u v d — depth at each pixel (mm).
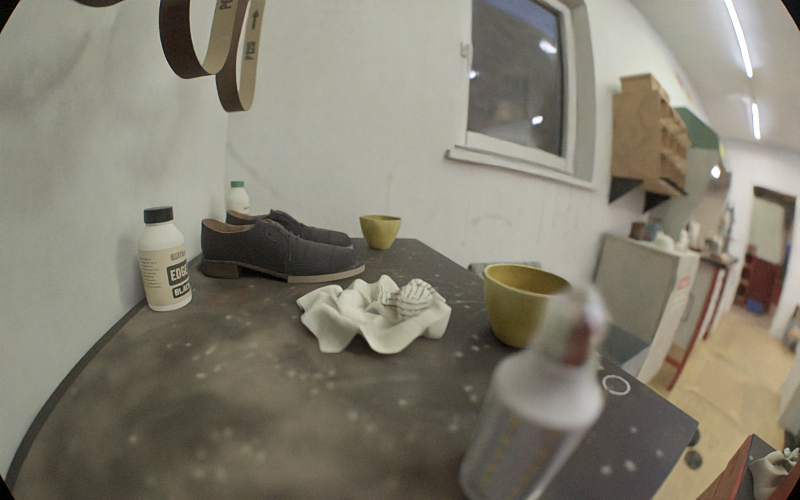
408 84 726
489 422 99
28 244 69
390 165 781
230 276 365
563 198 1033
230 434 126
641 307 945
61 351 100
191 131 402
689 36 813
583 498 90
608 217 1184
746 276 2202
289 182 705
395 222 599
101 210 181
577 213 1087
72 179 124
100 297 178
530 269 306
